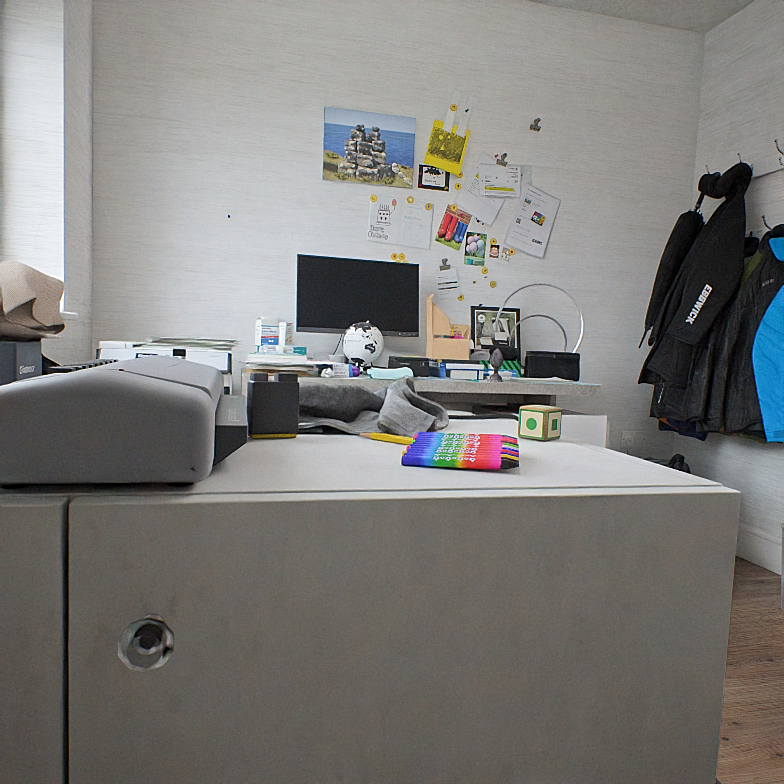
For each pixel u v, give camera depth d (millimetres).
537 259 3060
